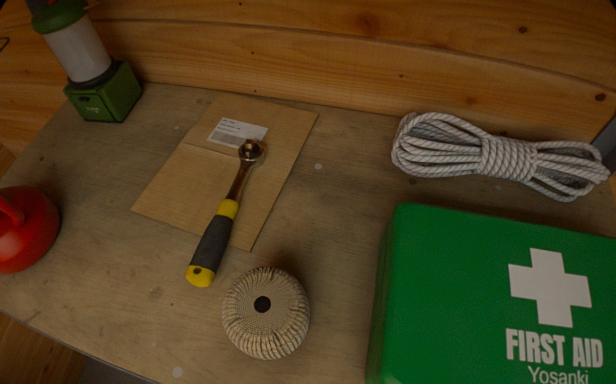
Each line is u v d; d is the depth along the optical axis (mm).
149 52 479
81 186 404
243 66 463
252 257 346
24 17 455
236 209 358
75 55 374
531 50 334
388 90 438
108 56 422
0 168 927
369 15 356
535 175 355
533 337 215
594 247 251
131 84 470
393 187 393
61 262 344
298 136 438
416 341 218
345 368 284
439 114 338
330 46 403
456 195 385
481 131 344
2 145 918
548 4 286
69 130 466
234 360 289
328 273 334
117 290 327
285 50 424
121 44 475
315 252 348
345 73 432
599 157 330
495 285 238
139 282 332
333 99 475
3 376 980
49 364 1246
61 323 306
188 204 380
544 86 365
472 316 226
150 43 463
